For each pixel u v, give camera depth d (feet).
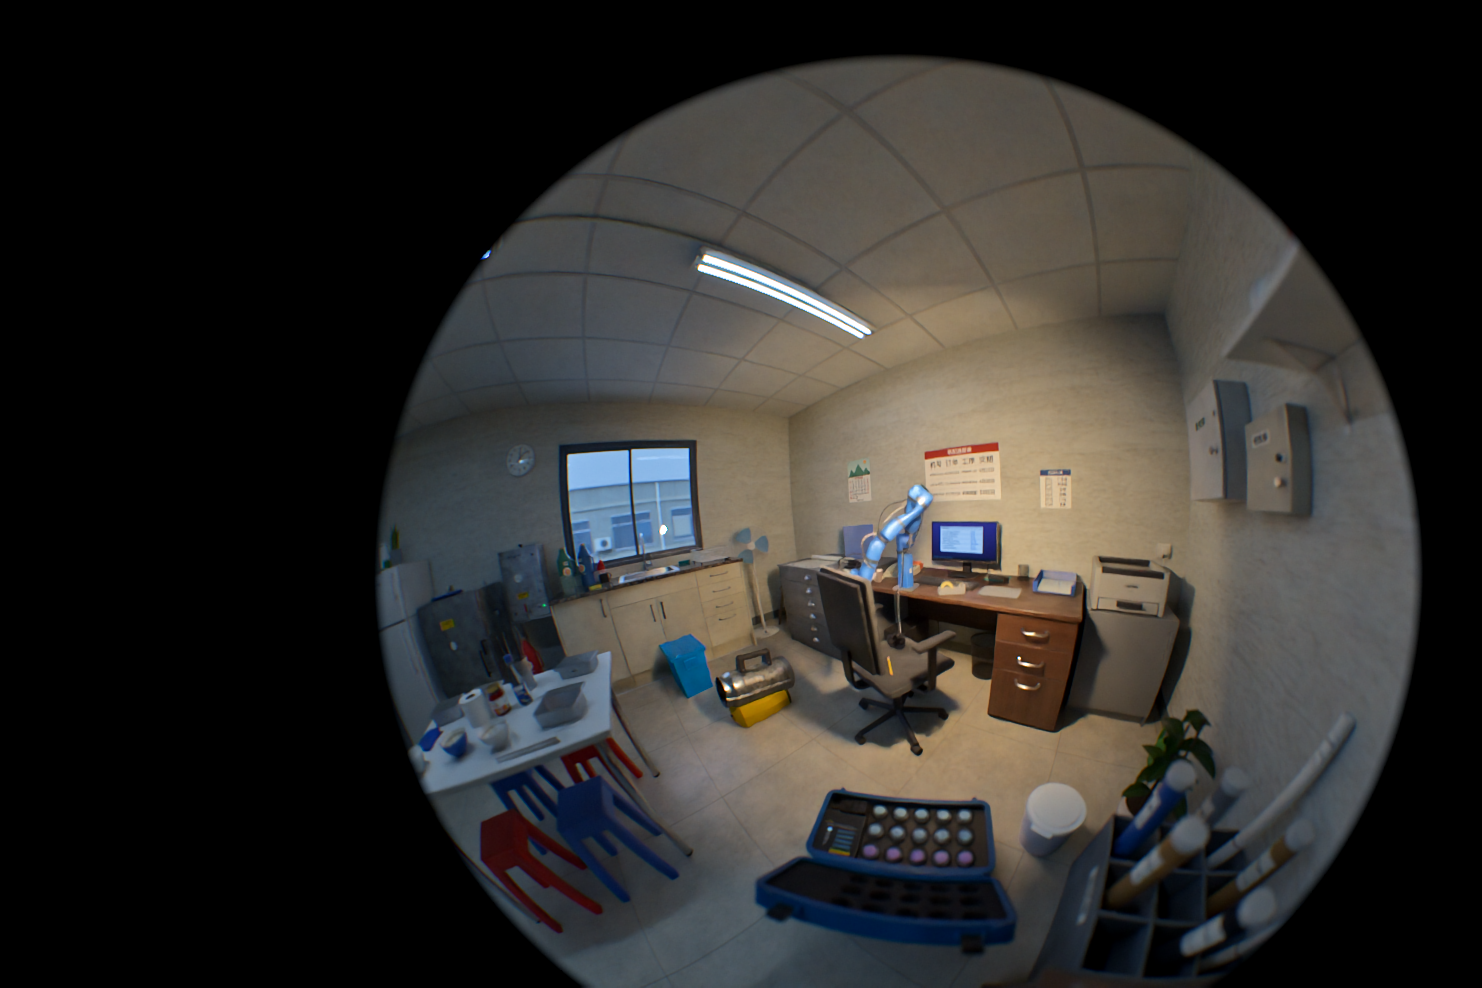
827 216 1.829
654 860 1.417
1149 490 4.072
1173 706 3.285
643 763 3.137
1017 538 6.050
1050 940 0.944
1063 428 4.840
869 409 7.697
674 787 2.881
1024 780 3.301
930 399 6.487
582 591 4.180
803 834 2.596
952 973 0.901
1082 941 0.606
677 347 3.908
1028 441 5.372
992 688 4.721
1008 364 5.095
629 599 5.076
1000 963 0.924
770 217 1.638
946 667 4.375
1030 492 5.635
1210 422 1.879
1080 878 1.338
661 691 5.364
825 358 6.044
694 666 5.430
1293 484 0.837
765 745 4.220
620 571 5.950
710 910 1.280
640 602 5.322
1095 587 3.967
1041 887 1.669
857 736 4.428
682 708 4.891
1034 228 1.869
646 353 3.642
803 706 5.457
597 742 1.405
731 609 7.554
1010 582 5.666
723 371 5.568
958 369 5.821
